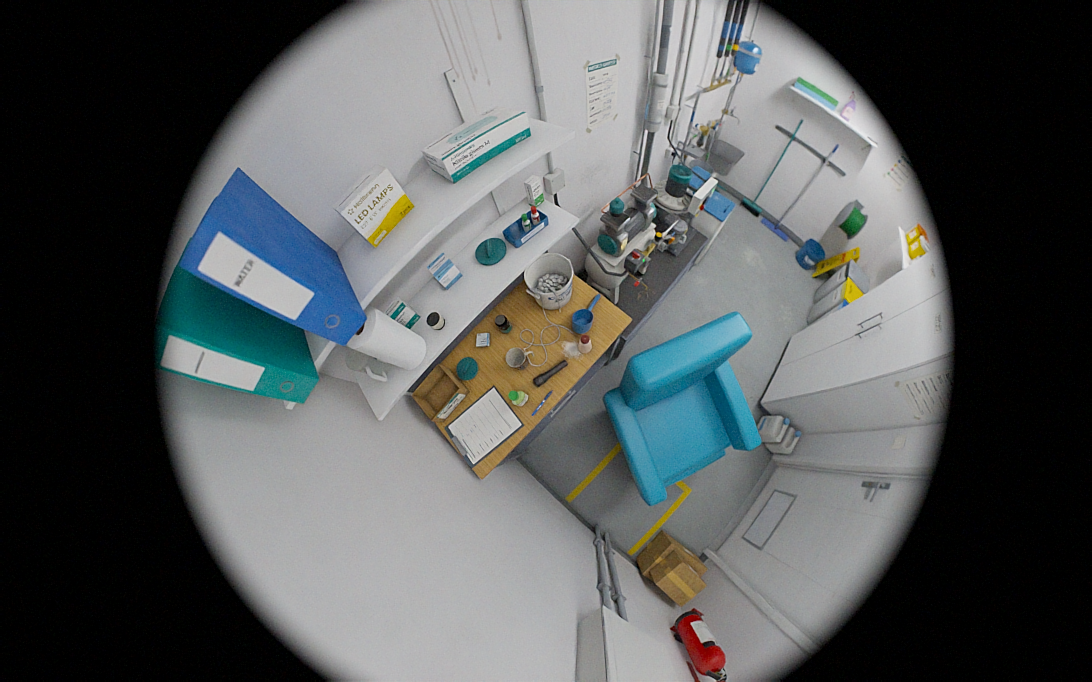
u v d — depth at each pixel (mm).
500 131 455
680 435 1347
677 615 993
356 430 643
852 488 747
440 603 370
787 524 1041
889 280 730
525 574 679
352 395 755
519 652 355
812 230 1850
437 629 302
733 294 2050
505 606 486
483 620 397
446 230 749
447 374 1053
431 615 326
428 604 347
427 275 816
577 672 353
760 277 2068
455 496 812
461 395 1081
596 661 363
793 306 1936
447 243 790
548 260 1124
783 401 1405
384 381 723
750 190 2179
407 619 280
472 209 768
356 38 187
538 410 1070
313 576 214
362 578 291
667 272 1675
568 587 754
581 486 1745
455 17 265
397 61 282
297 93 191
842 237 1570
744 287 2057
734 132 1783
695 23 565
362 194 363
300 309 278
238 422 274
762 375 1803
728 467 1634
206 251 117
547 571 777
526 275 1082
